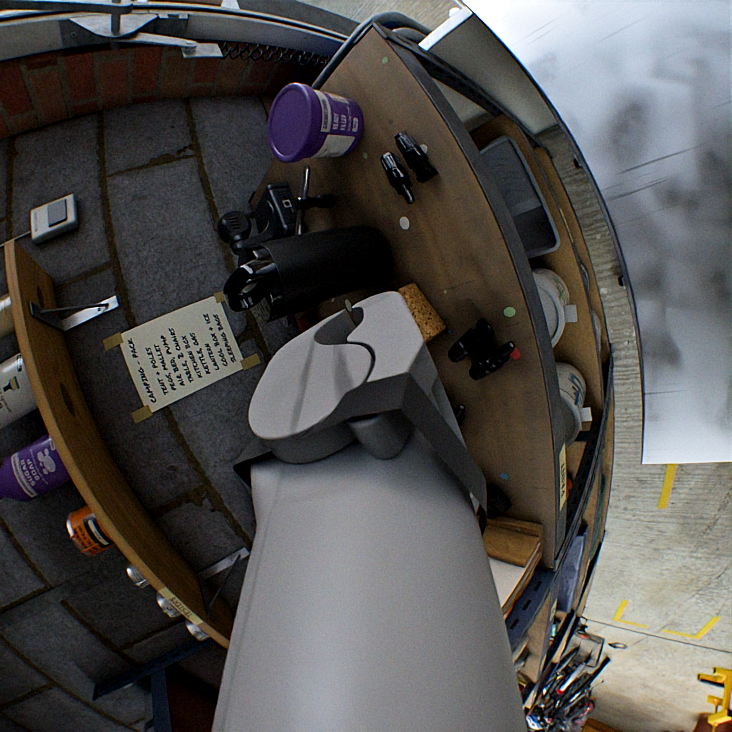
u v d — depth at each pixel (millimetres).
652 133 78
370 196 305
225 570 417
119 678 182
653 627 620
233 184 519
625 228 126
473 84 301
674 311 115
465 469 63
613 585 908
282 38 391
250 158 544
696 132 54
